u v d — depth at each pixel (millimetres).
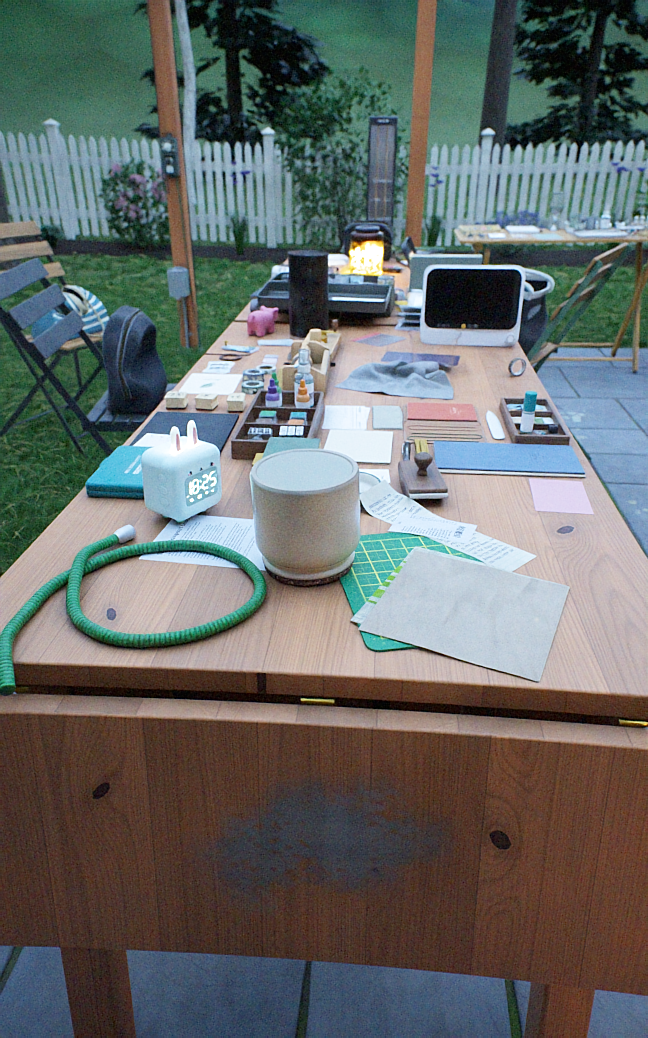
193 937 826
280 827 760
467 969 814
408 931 801
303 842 765
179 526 996
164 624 796
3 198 6915
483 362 1741
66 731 731
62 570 894
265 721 712
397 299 2340
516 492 1102
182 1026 1177
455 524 1005
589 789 713
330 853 768
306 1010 1200
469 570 891
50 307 2313
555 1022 979
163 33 4031
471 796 727
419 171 4384
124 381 2195
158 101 4159
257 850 773
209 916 813
